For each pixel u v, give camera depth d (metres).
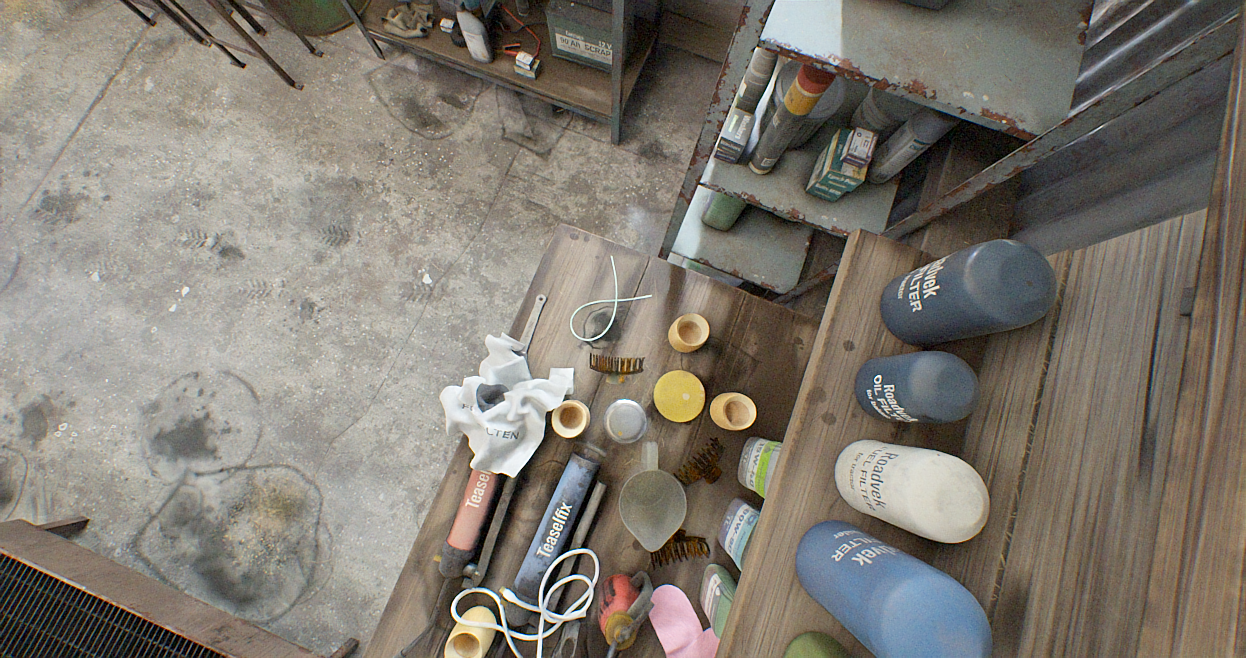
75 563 1.321
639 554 0.746
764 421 0.788
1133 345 0.320
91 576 1.298
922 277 0.399
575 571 0.741
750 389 0.798
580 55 1.661
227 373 1.646
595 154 1.822
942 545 0.411
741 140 0.750
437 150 1.818
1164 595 0.136
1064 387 0.357
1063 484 0.330
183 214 1.756
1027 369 0.395
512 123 1.843
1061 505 0.326
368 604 1.510
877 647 0.290
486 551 0.713
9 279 1.701
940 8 0.493
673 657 0.716
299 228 1.751
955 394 0.350
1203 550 0.131
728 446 0.779
